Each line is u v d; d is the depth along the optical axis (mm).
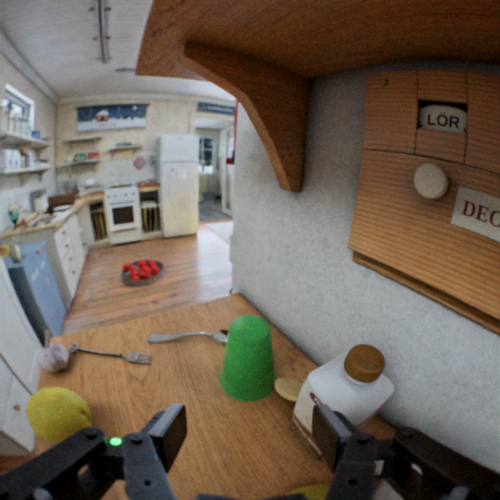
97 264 2242
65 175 2349
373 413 137
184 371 277
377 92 148
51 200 1723
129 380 240
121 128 2655
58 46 736
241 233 447
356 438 57
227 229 3869
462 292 121
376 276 213
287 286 348
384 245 180
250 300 463
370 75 147
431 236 141
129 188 2648
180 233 3312
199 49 146
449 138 110
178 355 304
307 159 267
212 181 6317
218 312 420
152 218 3272
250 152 372
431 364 160
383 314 210
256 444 186
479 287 109
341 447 60
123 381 235
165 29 110
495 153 83
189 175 3069
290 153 254
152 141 3047
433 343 160
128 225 2810
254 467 158
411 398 177
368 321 228
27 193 1362
